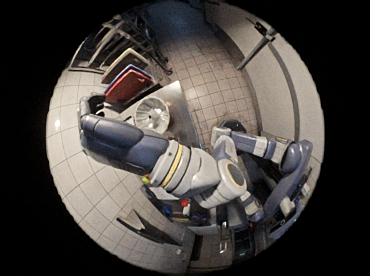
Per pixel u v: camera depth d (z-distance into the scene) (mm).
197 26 798
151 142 72
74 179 152
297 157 95
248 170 1446
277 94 505
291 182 103
